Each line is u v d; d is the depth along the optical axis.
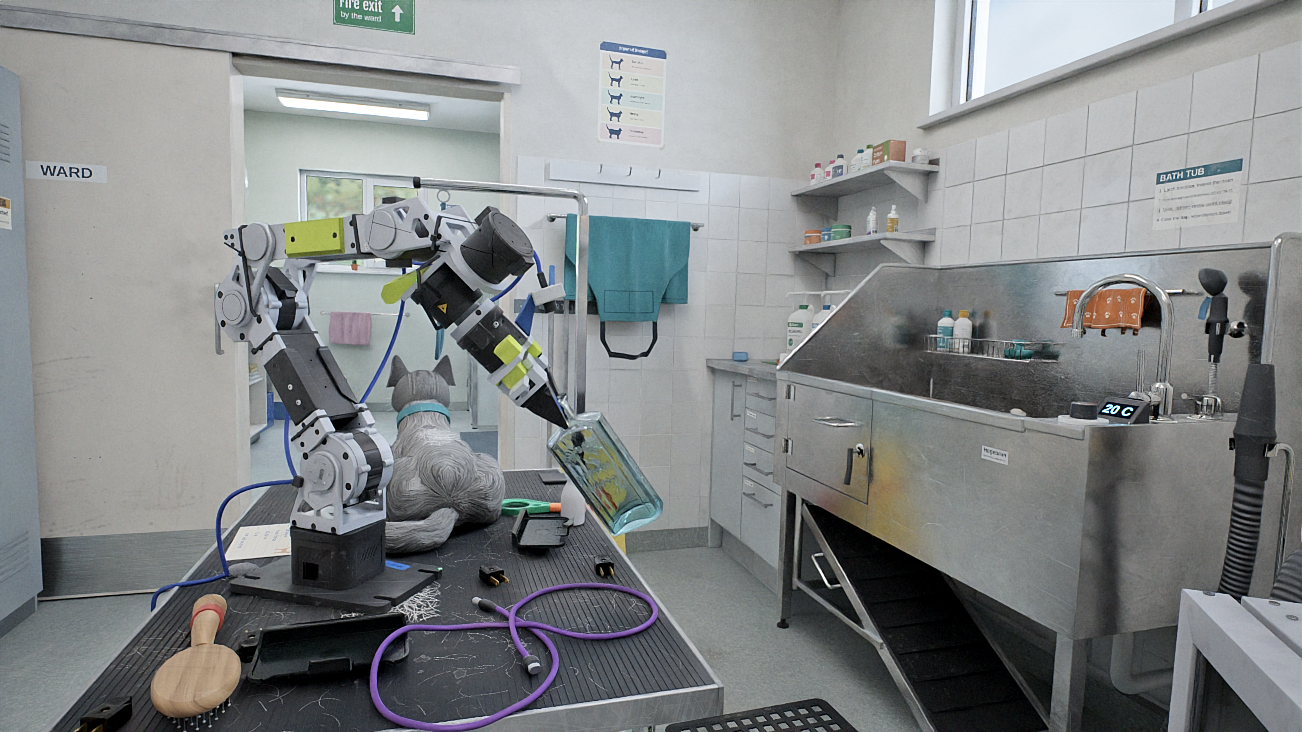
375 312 7.128
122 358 2.558
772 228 3.316
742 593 2.817
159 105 2.522
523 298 3.007
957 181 2.557
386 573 0.863
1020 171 2.284
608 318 3.032
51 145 2.439
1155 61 1.855
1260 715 0.544
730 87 3.202
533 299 0.781
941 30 2.697
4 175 2.261
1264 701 0.540
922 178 2.696
